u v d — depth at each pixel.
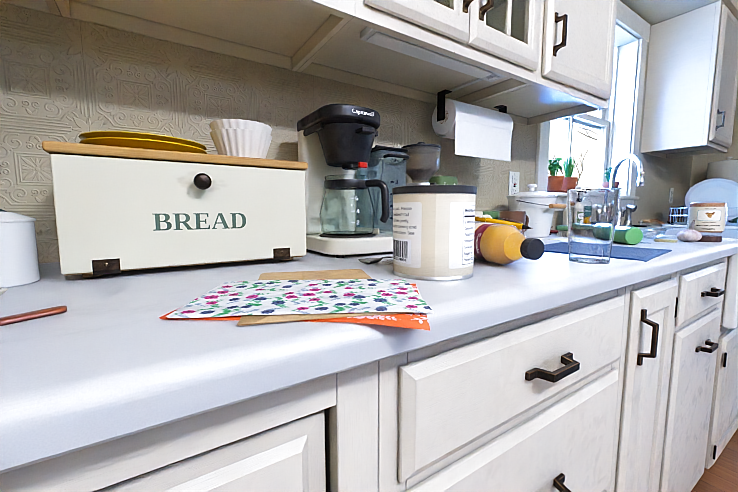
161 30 0.710
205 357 0.233
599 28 1.094
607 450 0.656
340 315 0.312
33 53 0.614
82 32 0.648
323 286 0.427
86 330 0.281
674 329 0.864
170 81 0.732
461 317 0.361
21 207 0.622
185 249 0.541
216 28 0.729
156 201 0.514
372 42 0.748
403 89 1.067
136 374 0.210
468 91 1.117
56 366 0.216
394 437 0.363
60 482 0.211
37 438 0.181
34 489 0.205
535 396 0.490
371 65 0.916
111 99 0.680
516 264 0.621
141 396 0.206
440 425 0.382
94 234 0.477
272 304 0.345
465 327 0.366
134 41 0.692
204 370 0.227
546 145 1.516
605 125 2.082
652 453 0.826
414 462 0.365
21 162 0.617
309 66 0.893
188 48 0.745
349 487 0.336
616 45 2.037
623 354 0.693
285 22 0.706
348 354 0.286
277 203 0.617
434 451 0.380
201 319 0.306
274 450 0.298
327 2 0.596
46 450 0.183
